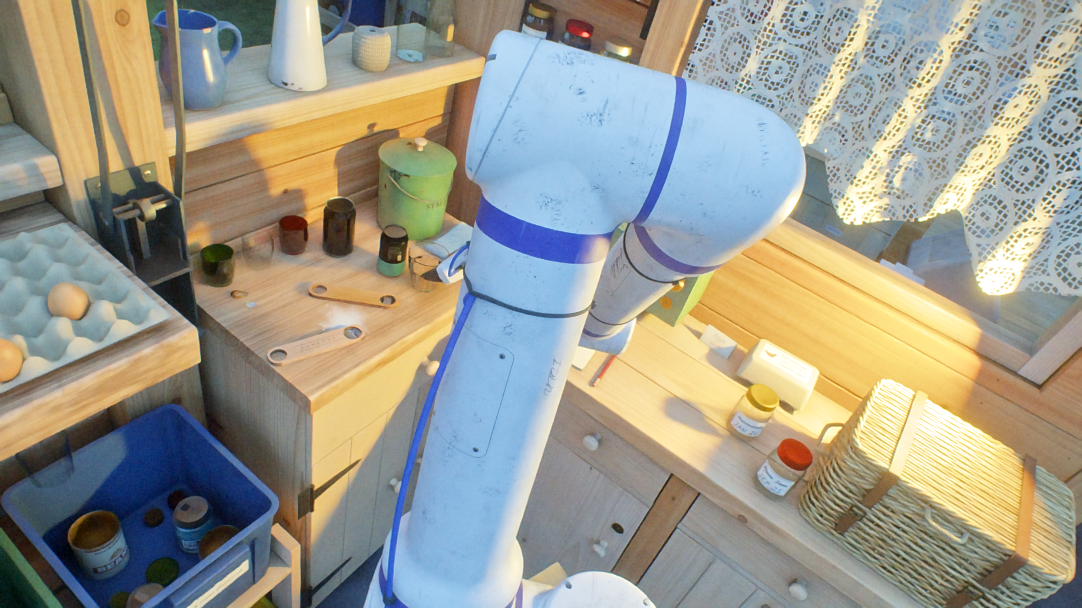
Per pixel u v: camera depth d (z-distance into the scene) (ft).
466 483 1.956
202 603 3.586
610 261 2.492
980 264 3.632
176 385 4.113
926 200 3.644
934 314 4.135
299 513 4.187
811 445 4.273
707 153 1.514
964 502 3.262
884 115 3.593
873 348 4.366
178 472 4.313
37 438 2.388
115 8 2.676
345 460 4.338
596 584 2.530
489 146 1.527
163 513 4.215
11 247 2.745
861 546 3.604
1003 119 3.277
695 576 4.441
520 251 1.639
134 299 2.652
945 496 3.261
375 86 4.168
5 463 3.711
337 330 3.925
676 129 1.509
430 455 2.026
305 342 3.791
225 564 3.402
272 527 4.135
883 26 3.507
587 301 1.792
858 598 3.598
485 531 2.045
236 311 3.884
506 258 1.660
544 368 1.804
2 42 2.638
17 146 2.800
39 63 2.559
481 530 2.038
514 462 1.942
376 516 5.362
